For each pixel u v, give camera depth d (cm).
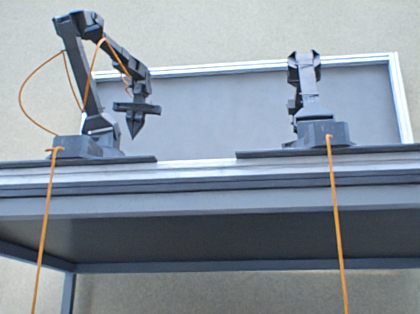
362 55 218.1
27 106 237.4
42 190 93.4
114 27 251.7
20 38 254.8
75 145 94.4
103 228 124.7
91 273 195.9
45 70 245.0
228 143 214.1
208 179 89.9
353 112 212.7
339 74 220.8
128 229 126.1
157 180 91.1
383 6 240.7
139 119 135.1
